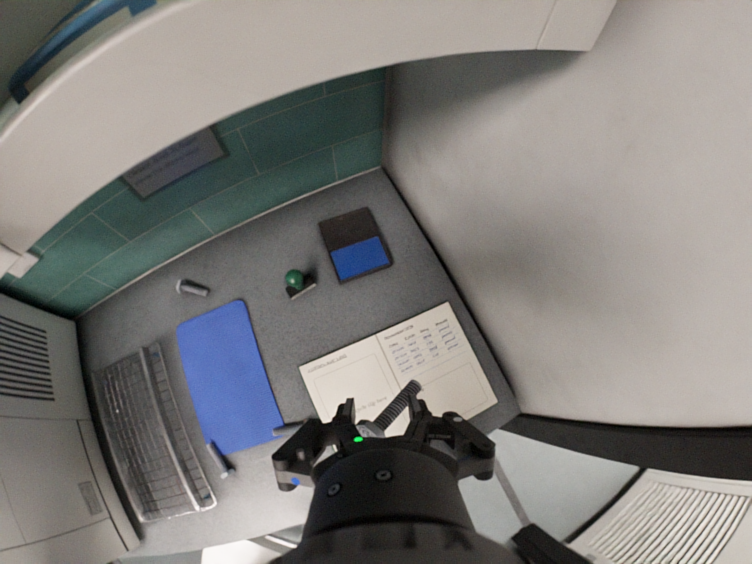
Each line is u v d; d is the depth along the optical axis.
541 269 0.346
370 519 0.082
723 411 0.138
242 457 0.459
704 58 0.081
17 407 0.230
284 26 0.074
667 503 0.808
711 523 0.480
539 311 0.383
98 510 0.298
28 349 0.310
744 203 0.099
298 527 1.118
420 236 0.623
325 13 0.076
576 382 0.352
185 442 0.455
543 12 0.101
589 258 0.264
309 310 0.560
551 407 0.437
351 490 0.098
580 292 0.294
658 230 0.177
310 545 0.063
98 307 0.526
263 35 0.073
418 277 0.593
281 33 0.076
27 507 0.141
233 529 0.405
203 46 0.066
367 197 0.649
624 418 0.274
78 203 0.080
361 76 0.426
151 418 0.440
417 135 0.487
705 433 0.154
